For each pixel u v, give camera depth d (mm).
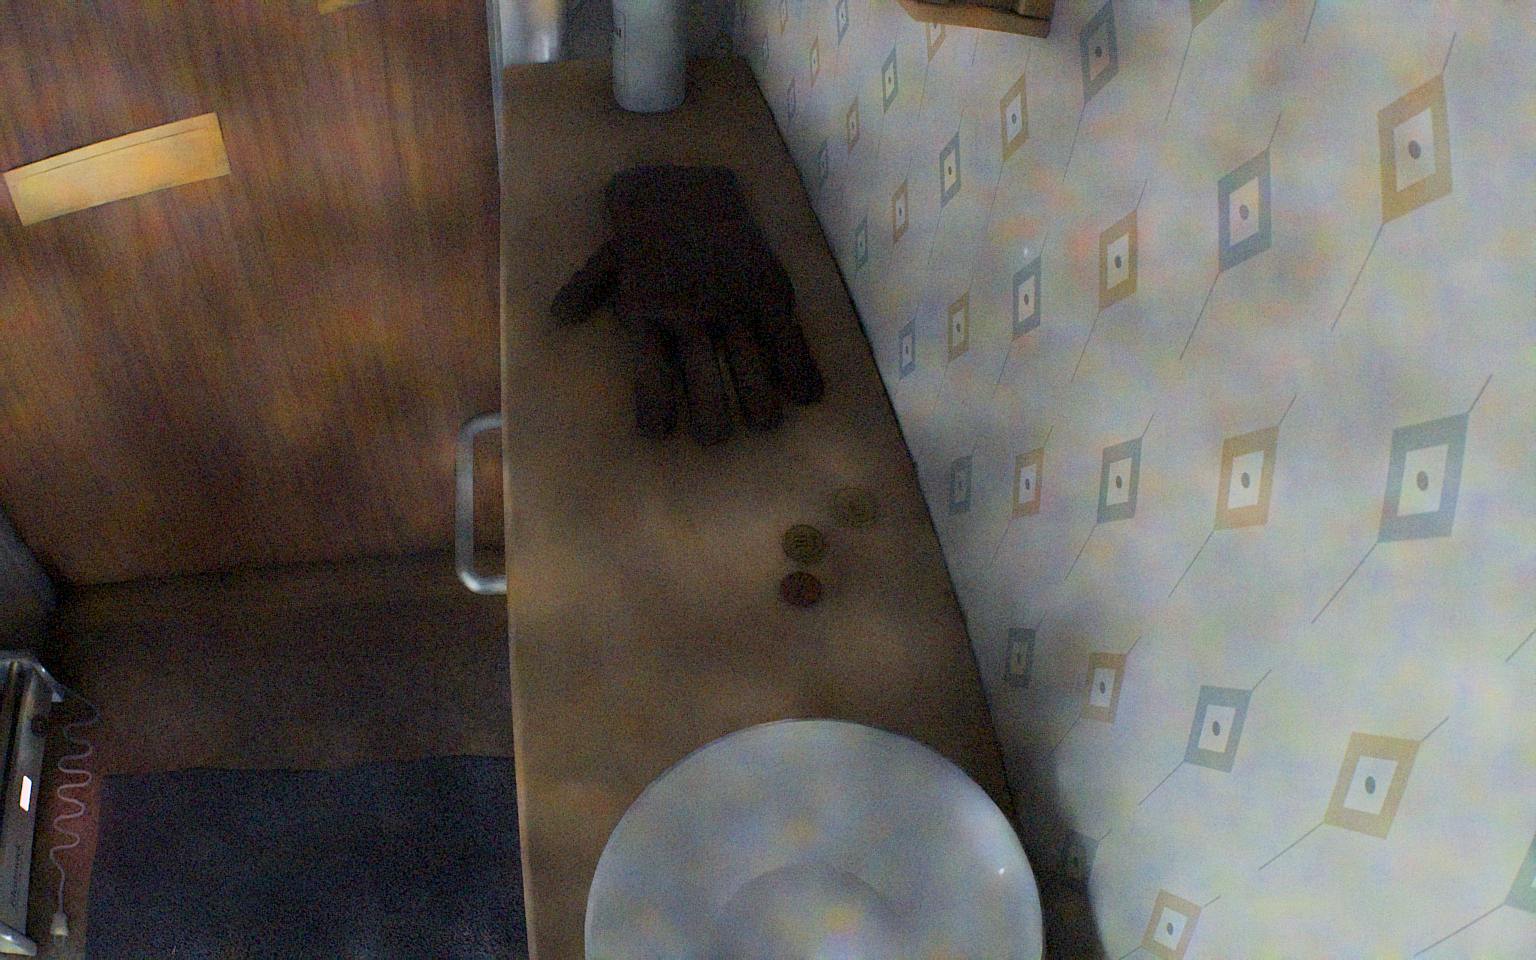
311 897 1315
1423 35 114
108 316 1134
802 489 477
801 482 479
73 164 926
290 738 1461
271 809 1386
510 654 428
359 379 1310
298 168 1017
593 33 768
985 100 340
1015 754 389
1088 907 321
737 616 437
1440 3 104
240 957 1255
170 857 1333
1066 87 276
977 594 423
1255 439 215
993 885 335
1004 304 361
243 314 1181
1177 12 202
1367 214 153
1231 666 234
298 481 1462
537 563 451
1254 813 222
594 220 598
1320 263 175
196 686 1506
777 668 423
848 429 500
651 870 346
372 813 1392
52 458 1327
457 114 995
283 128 968
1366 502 172
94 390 1235
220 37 850
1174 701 265
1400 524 160
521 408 505
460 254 1162
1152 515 273
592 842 379
